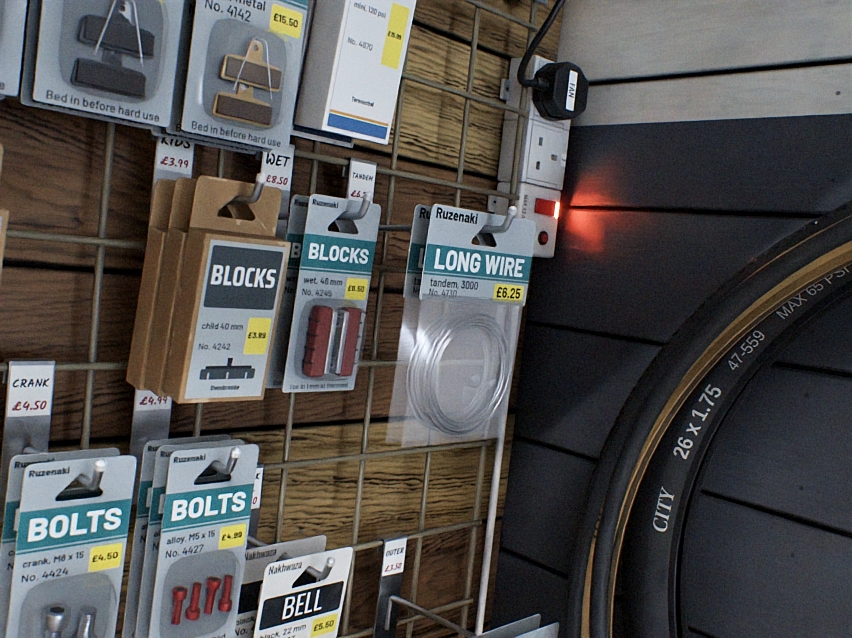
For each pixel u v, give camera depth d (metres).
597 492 0.624
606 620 0.599
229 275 0.451
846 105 0.633
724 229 0.699
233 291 0.455
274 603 0.519
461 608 0.831
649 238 0.750
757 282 0.520
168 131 0.457
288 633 0.533
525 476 0.843
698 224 0.716
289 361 0.509
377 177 0.686
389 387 0.726
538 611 0.826
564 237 0.817
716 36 0.710
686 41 0.730
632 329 0.759
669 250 0.735
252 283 0.462
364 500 0.721
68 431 0.536
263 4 0.462
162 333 0.466
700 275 0.714
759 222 0.678
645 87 0.758
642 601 0.669
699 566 0.707
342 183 0.662
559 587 0.809
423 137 0.717
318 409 0.675
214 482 0.494
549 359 0.826
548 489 0.822
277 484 0.655
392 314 0.718
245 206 0.494
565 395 0.811
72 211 0.520
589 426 0.790
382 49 0.506
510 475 0.857
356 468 0.710
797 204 0.657
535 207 0.778
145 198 0.551
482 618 0.824
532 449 0.838
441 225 0.505
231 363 0.467
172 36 0.430
